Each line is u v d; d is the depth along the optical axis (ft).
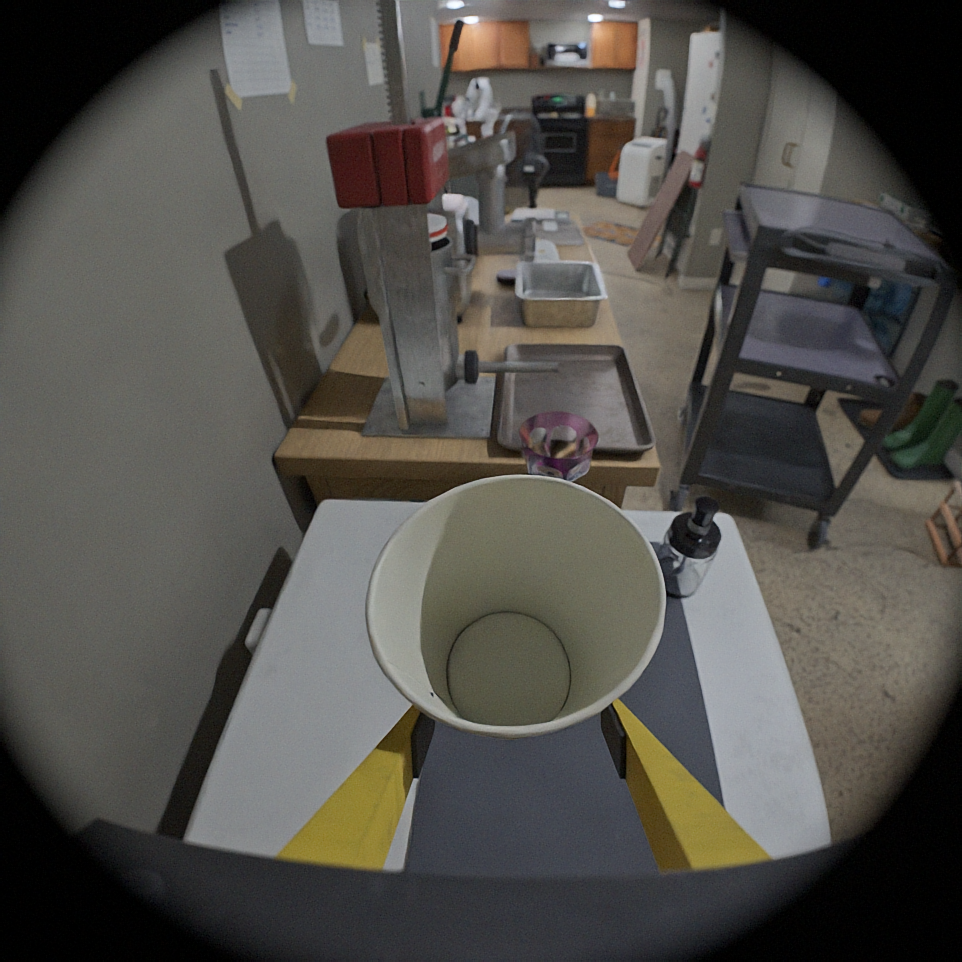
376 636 0.446
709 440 5.103
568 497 0.553
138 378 1.548
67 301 1.227
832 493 5.135
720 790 1.302
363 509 2.281
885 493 5.921
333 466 2.478
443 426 2.551
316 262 2.945
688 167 10.424
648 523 2.122
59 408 1.235
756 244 3.689
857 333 4.818
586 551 0.592
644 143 16.489
